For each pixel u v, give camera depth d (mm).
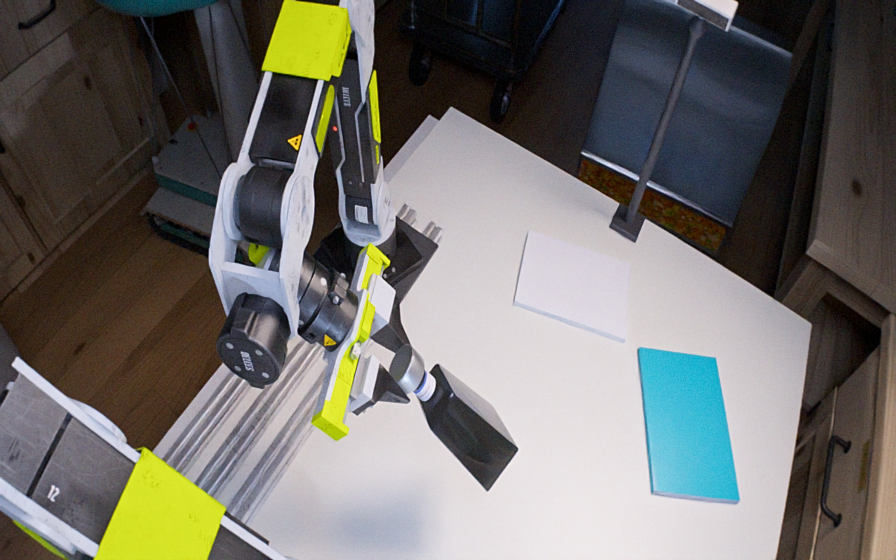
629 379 875
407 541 730
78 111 1775
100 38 1751
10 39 1467
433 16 2296
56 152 1756
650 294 967
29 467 287
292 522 735
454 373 867
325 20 498
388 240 865
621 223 1038
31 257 1808
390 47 2768
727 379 881
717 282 988
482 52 2261
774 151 2500
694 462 792
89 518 309
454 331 908
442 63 2713
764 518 759
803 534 892
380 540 729
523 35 2345
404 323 912
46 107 1662
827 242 1028
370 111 663
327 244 927
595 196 1090
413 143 1153
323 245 925
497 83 2328
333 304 504
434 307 932
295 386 833
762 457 810
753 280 2071
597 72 2738
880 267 1002
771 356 908
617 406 849
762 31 1871
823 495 812
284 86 477
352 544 725
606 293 950
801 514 944
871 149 1203
